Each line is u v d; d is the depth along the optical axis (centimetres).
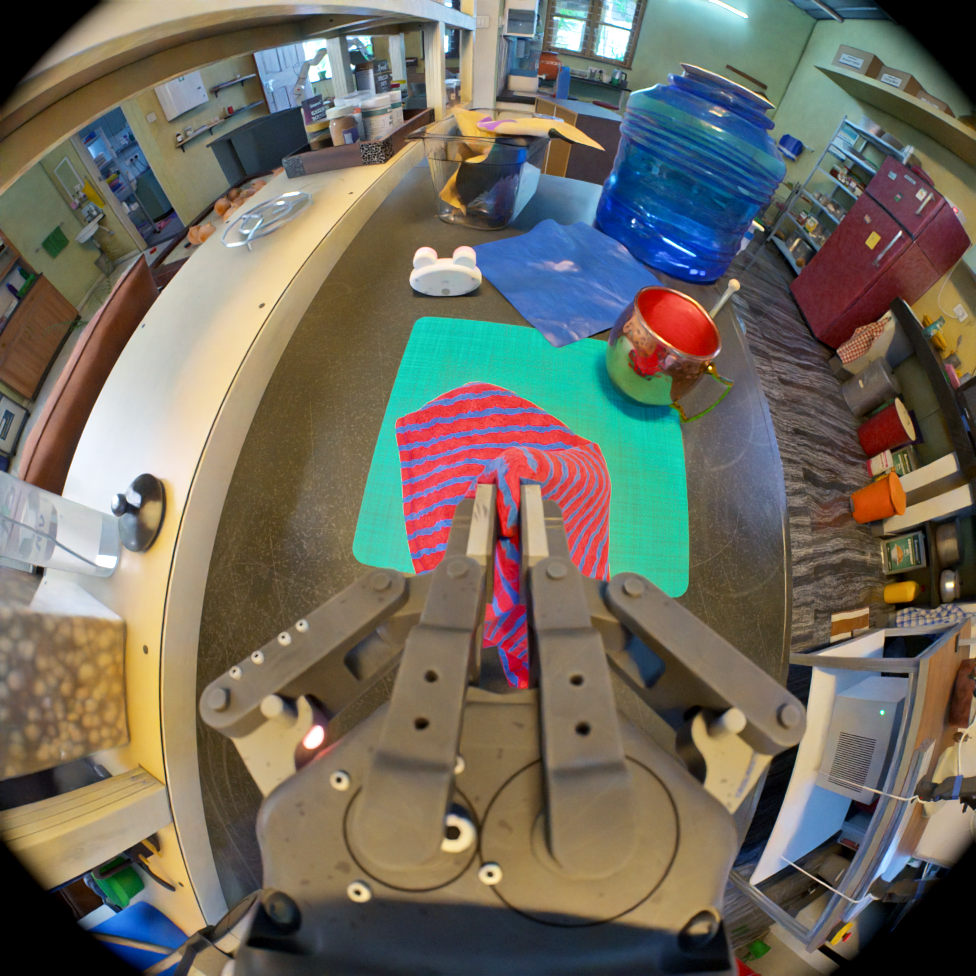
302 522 24.9
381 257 36.8
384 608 6.8
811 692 65.6
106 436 21.4
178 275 30.9
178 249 72.5
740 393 31.9
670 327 27.5
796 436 128.5
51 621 7.8
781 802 62.5
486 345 31.4
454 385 29.6
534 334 32.2
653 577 24.4
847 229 98.5
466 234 39.1
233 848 11.9
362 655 7.5
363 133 43.0
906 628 57.6
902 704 33.2
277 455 26.9
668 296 24.1
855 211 84.7
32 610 6.4
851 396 138.2
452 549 9.2
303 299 32.0
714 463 28.5
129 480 20.0
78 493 18.8
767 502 27.3
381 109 34.2
